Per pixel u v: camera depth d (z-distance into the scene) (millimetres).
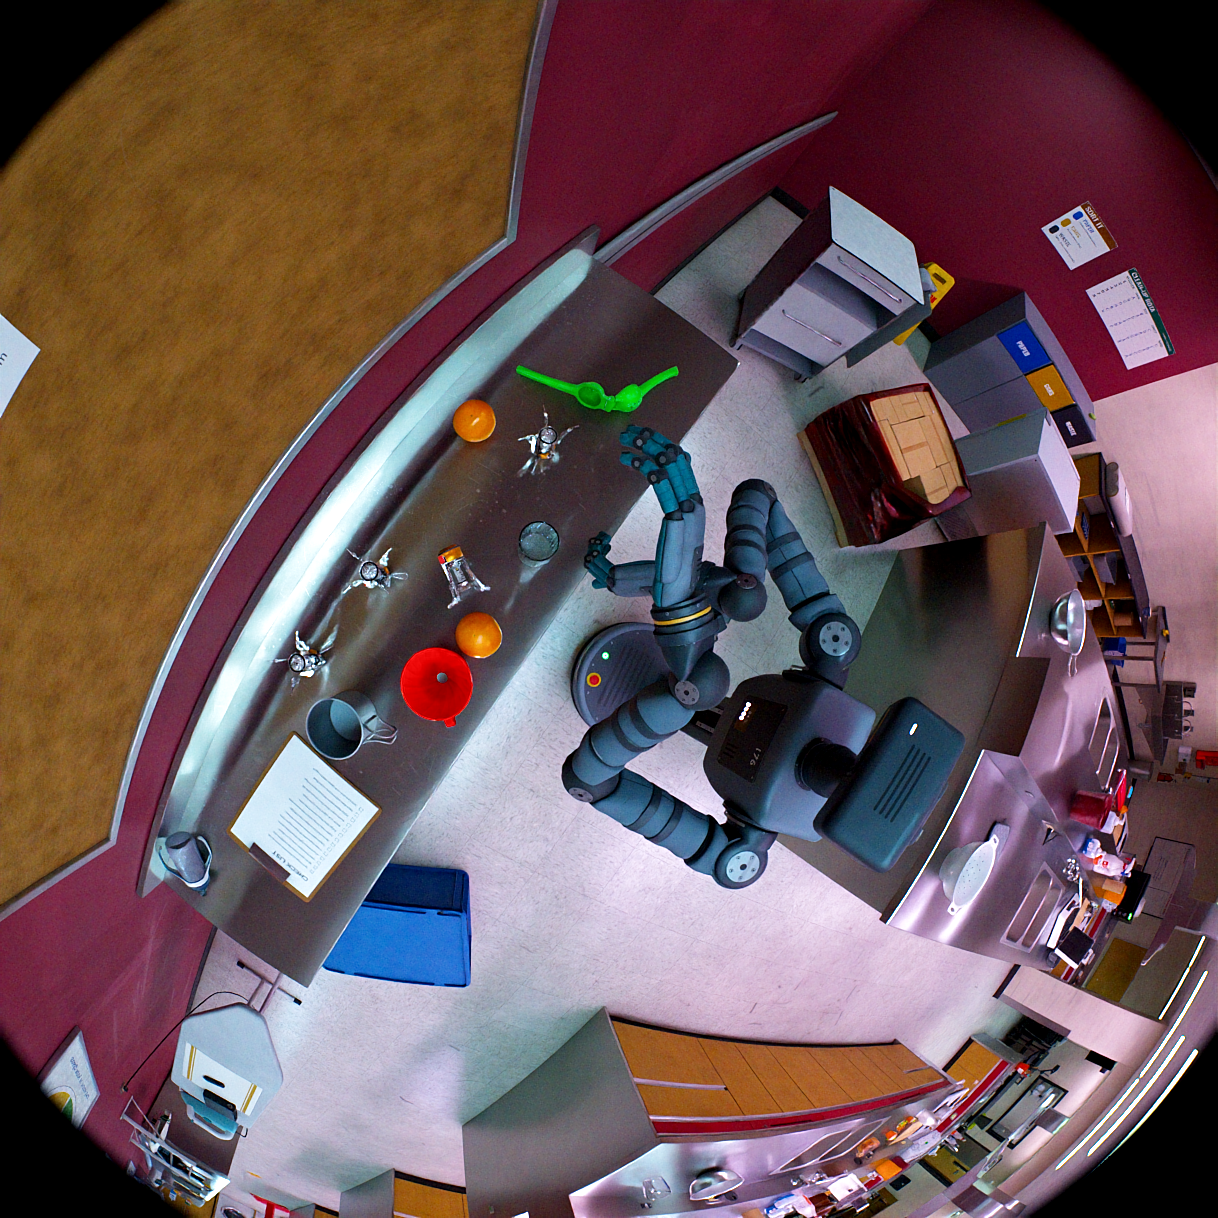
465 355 756
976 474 1783
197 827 639
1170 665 2216
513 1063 1591
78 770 280
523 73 256
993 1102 1997
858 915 2076
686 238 1529
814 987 2008
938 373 2239
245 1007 636
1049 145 598
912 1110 1215
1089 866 1288
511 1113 1384
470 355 775
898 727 415
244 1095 538
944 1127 1691
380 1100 1373
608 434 869
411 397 692
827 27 406
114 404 189
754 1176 926
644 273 1470
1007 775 1138
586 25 227
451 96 233
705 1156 867
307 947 677
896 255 1206
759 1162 929
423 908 1289
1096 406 1664
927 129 1072
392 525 773
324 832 711
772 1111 1155
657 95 465
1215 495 1033
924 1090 1370
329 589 742
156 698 428
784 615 1977
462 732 789
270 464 464
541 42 214
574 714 1752
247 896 654
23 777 171
